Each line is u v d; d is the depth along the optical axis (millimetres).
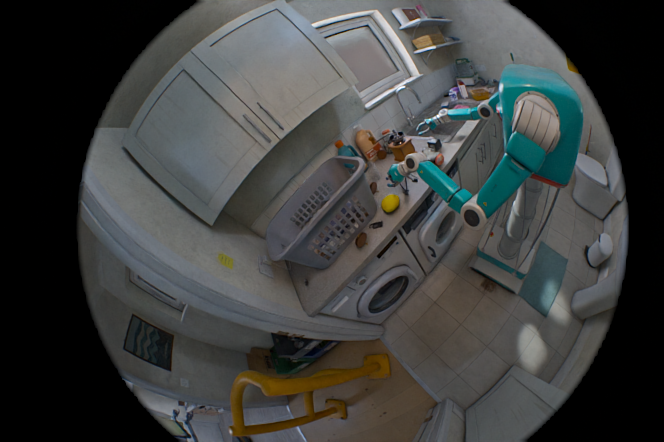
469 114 601
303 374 1332
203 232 529
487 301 916
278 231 872
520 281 741
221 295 397
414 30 715
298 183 1021
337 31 633
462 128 808
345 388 1057
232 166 537
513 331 646
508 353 573
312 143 952
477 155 979
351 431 696
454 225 1105
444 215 929
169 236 328
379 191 909
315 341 1178
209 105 358
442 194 492
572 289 396
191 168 431
